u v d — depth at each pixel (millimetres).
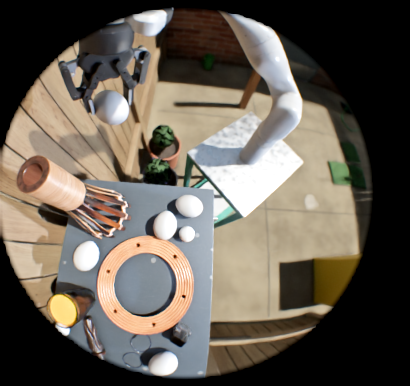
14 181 327
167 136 1175
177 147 1386
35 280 392
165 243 440
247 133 778
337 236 1501
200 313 408
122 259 422
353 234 1515
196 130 1783
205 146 741
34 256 398
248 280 1344
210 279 437
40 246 424
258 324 1167
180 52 2082
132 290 417
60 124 471
